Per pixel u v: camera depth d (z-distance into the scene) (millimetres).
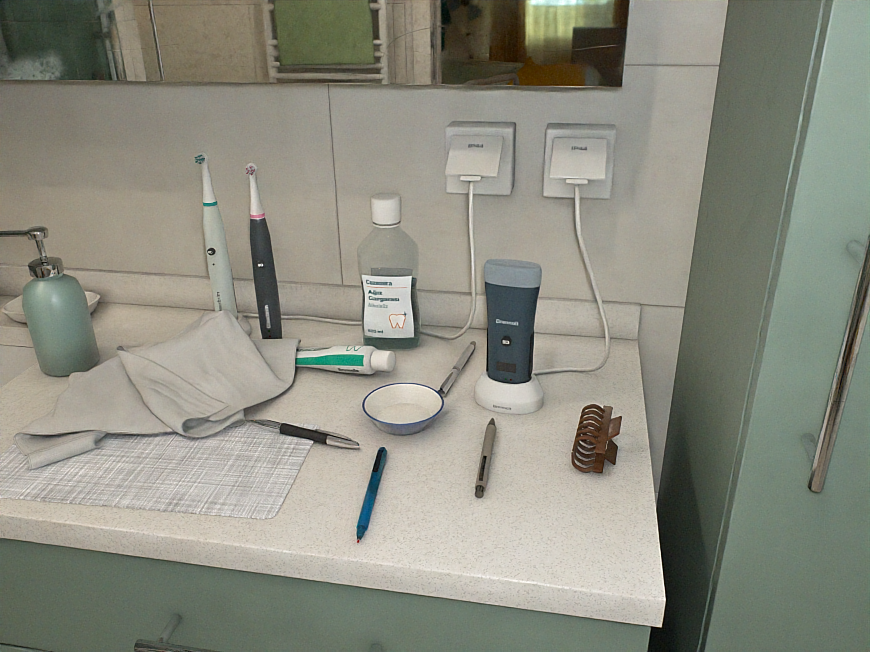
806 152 503
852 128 492
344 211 1016
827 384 571
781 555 645
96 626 754
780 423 592
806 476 608
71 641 772
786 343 563
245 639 719
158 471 745
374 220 919
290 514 686
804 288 543
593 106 897
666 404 1048
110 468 751
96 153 1050
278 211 1035
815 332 555
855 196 509
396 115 947
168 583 706
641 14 845
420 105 936
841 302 542
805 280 540
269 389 880
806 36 511
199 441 793
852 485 603
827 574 644
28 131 1056
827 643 675
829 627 667
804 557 641
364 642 689
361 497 707
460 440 791
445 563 626
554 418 828
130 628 745
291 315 1087
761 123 624
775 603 668
